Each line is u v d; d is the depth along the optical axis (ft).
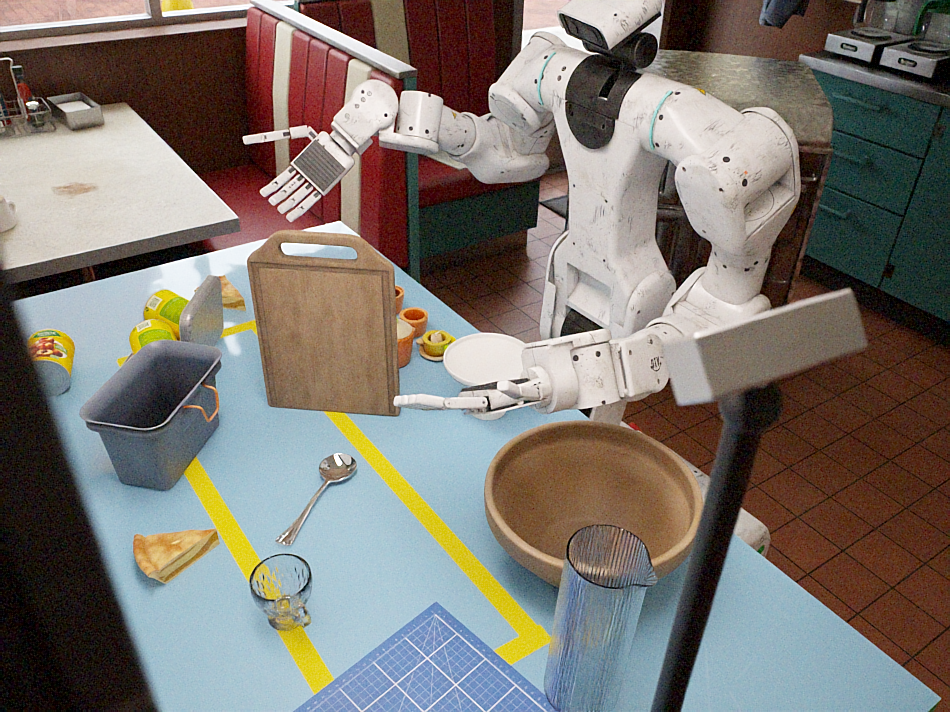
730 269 3.936
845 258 10.603
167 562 3.416
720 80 8.270
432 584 3.500
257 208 9.344
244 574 3.513
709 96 3.581
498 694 3.067
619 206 4.082
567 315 4.851
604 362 3.337
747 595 3.503
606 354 3.350
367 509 3.859
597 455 3.823
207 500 3.875
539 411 3.351
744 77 8.392
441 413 4.483
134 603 3.371
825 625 3.386
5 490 0.438
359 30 10.186
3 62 8.582
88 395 4.519
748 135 3.460
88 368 4.730
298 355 4.257
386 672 3.130
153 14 9.555
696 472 6.250
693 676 3.167
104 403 3.799
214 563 3.559
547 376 3.246
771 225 3.680
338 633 3.280
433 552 3.650
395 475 4.058
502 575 3.553
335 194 8.527
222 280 5.440
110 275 10.315
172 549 3.470
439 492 3.969
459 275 11.294
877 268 10.265
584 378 3.318
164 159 7.906
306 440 4.260
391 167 7.593
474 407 3.015
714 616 3.407
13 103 8.818
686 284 4.182
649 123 3.634
